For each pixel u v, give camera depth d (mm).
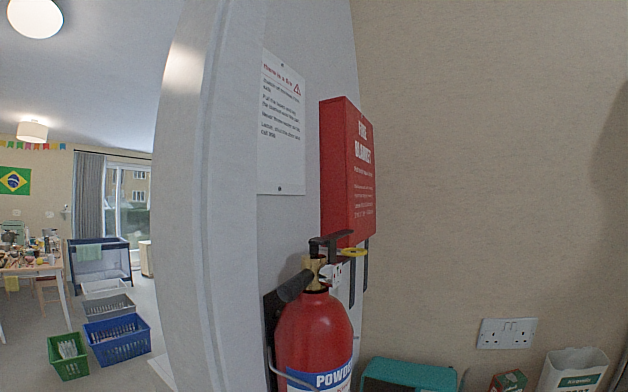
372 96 564
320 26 393
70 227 2474
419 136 498
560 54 300
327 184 345
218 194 172
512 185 381
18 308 1124
